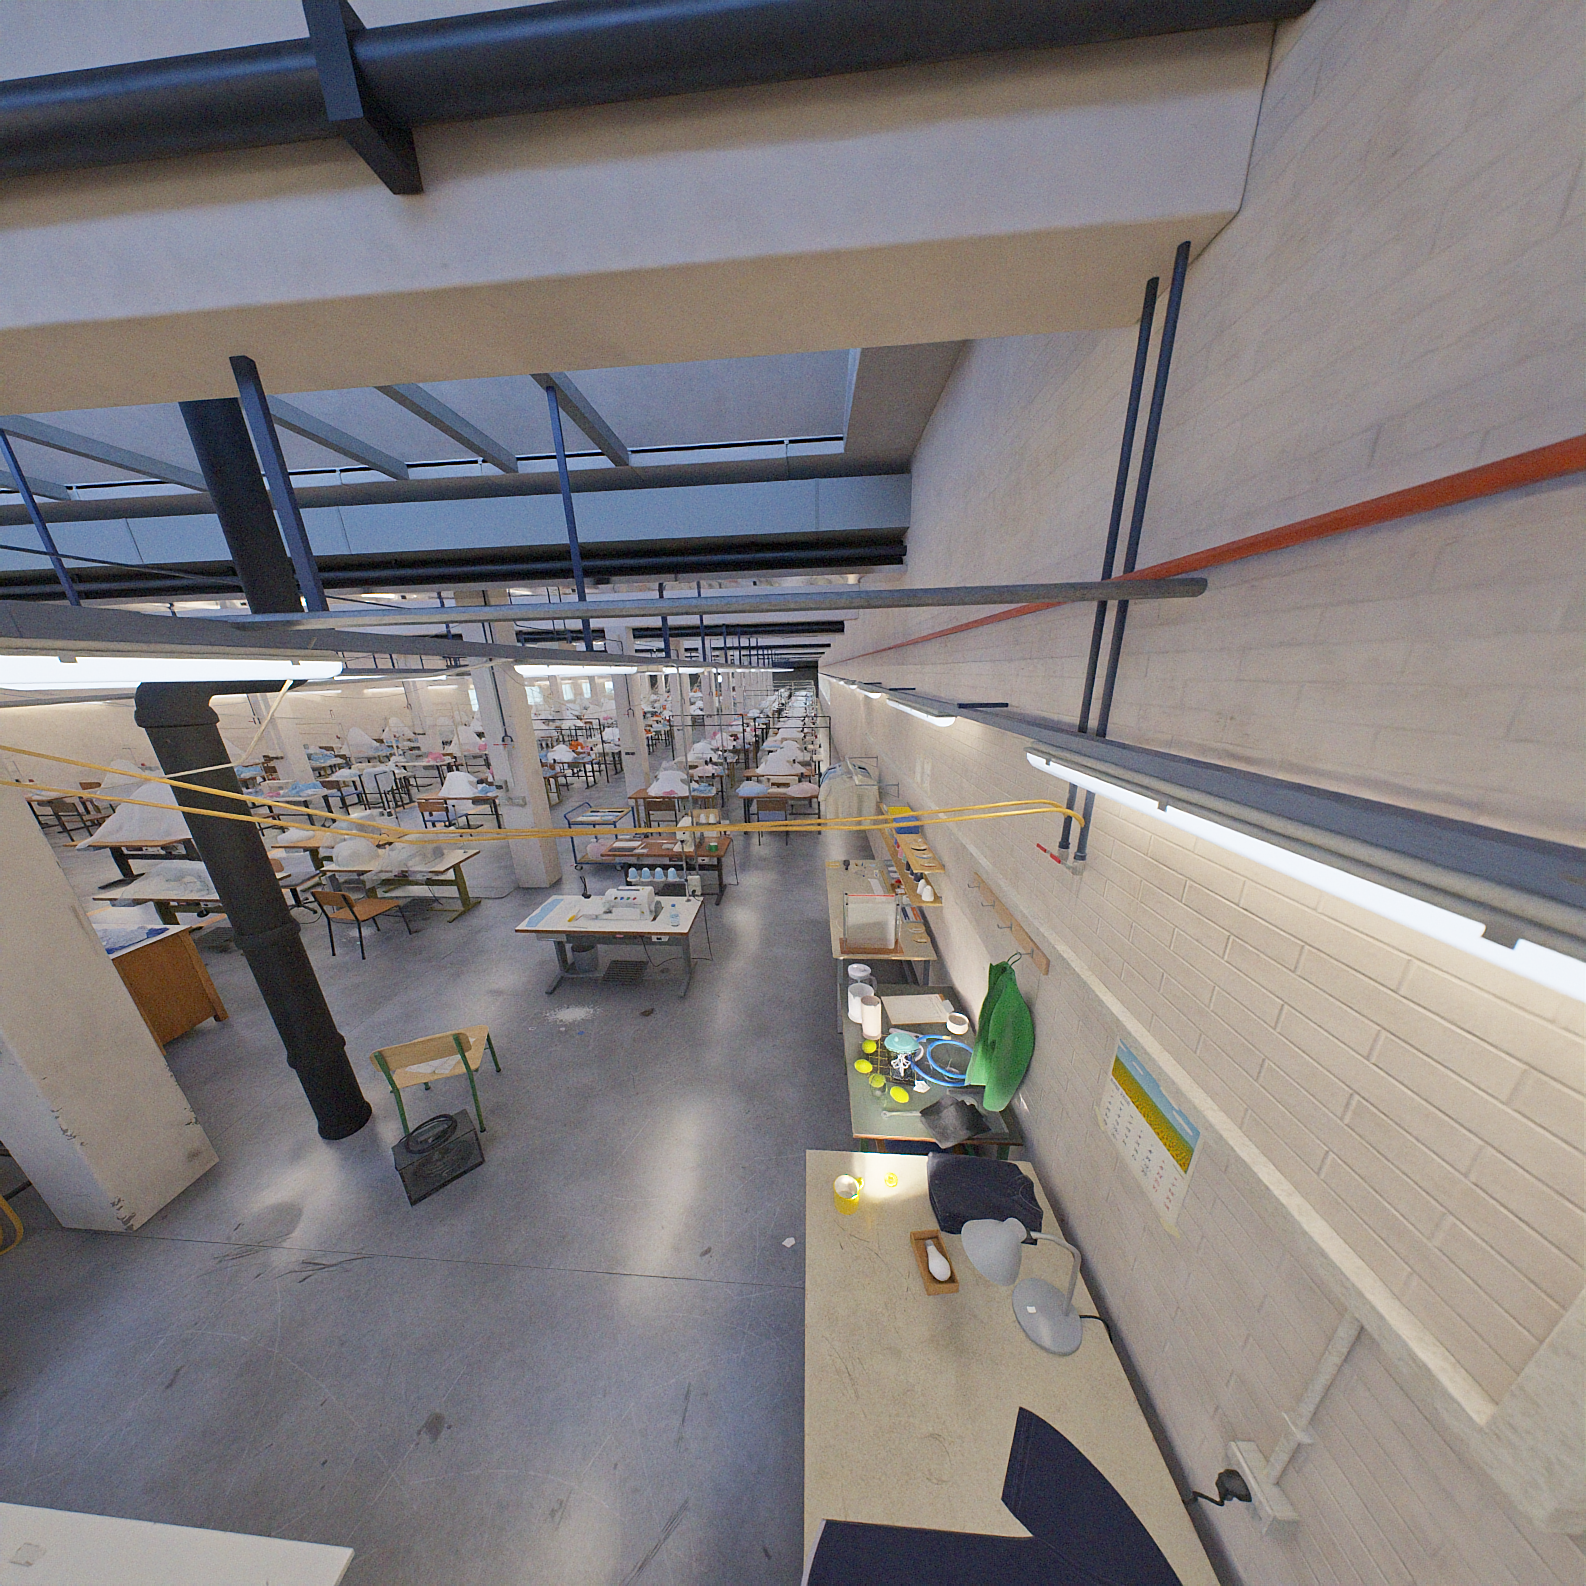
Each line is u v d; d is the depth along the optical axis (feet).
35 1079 6.296
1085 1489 3.424
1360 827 1.823
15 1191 7.362
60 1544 3.253
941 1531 3.275
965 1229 4.230
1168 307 3.275
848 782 16.014
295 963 7.692
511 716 16.555
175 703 6.326
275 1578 3.109
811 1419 3.782
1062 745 3.969
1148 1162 3.911
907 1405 3.841
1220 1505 2.960
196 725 6.488
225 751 6.859
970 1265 4.728
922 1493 3.430
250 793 25.919
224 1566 3.156
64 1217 7.171
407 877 15.747
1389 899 1.669
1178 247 3.179
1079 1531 3.258
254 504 7.240
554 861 19.048
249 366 4.033
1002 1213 4.971
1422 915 1.581
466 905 16.799
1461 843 1.540
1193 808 2.516
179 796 6.588
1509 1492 1.791
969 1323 4.311
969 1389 3.917
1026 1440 3.646
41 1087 6.343
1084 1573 3.107
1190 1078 3.445
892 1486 3.462
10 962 6.113
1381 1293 2.257
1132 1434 3.668
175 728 6.363
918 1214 5.180
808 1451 3.627
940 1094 6.751
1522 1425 1.755
